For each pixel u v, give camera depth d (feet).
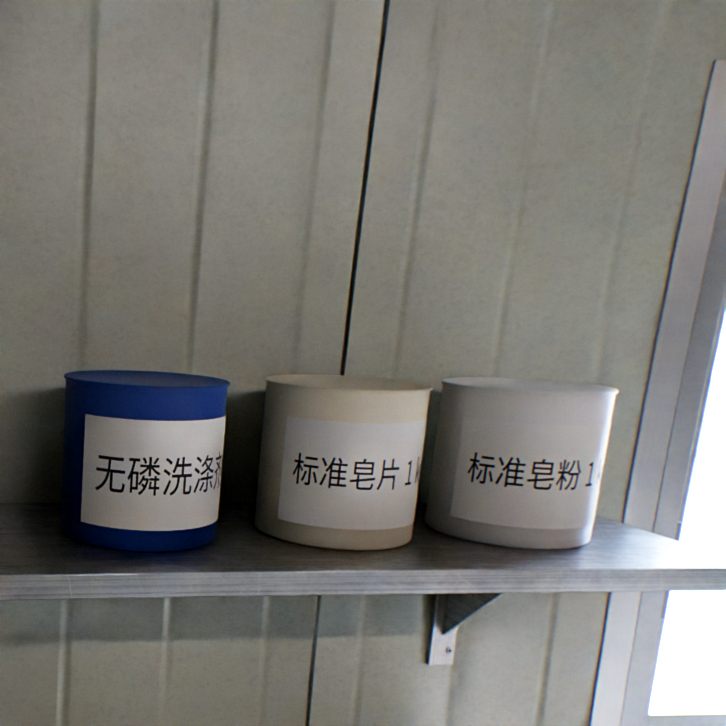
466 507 2.639
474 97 2.863
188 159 2.746
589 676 3.381
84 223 2.732
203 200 2.780
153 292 2.809
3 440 2.821
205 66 2.704
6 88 2.618
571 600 3.302
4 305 2.737
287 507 2.531
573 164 2.964
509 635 3.289
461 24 2.810
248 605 3.087
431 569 2.360
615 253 3.055
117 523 2.377
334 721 3.238
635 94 2.952
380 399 2.411
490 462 2.582
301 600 3.118
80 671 3.028
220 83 2.719
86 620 2.994
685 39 2.944
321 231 2.864
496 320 3.031
